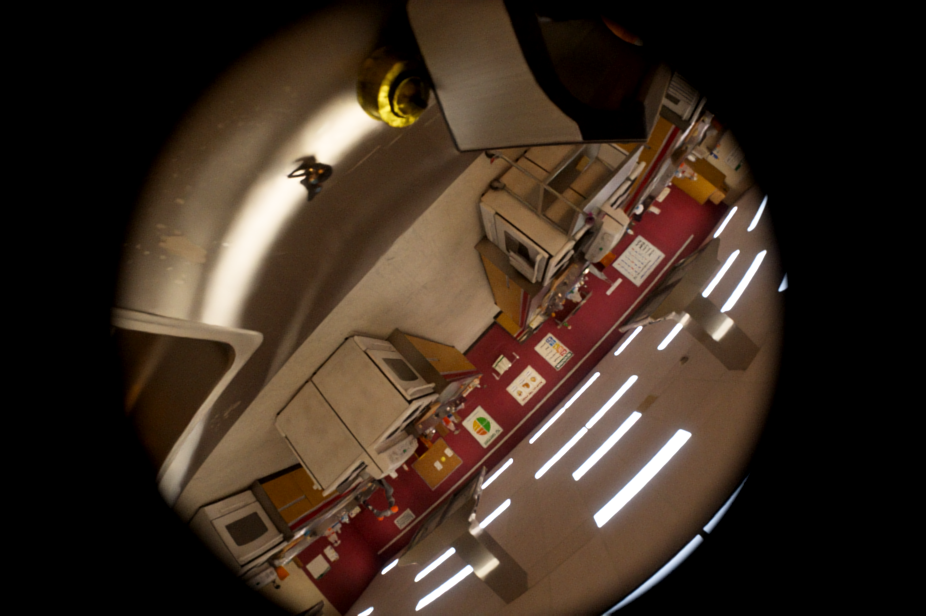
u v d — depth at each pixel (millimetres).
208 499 2917
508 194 2611
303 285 517
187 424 521
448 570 3991
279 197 366
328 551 6813
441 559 4671
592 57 268
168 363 544
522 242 2599
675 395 2957
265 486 3593
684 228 7501
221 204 314
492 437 7776
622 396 4295
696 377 2840
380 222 549
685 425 2388
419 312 3648
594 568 1868
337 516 4766
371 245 578
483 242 3395
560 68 245
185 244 311
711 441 1923
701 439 2049
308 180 341
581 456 3801
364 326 2854
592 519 2434
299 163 353
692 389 2739
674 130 3173
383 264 2338
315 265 505
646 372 4212
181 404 524
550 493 3626
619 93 252
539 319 5514
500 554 2454
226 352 502
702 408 2348
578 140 292
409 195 553
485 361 8164
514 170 2638
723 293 3756
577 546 2270
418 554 2262
